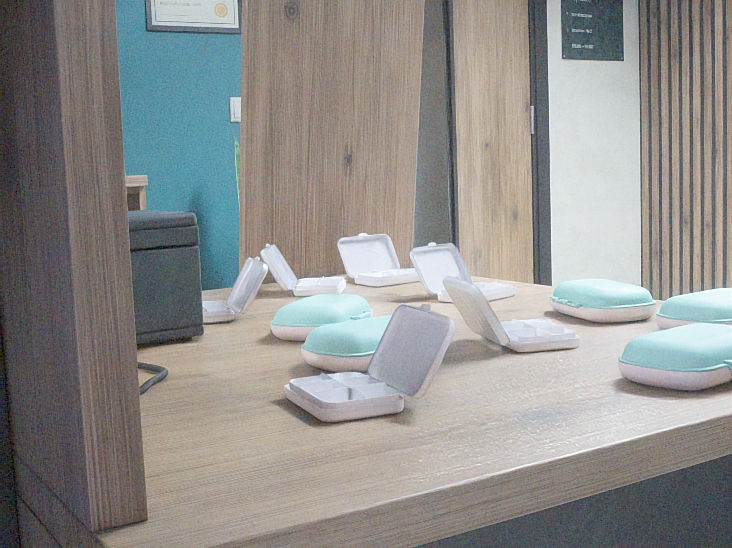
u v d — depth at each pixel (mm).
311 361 843
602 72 4129
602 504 788
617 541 801
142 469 494
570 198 4088
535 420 660
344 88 1469
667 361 722
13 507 636
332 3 1427
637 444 611
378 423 668
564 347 893
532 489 567
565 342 892
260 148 1418
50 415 532
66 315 483
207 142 3222
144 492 495
